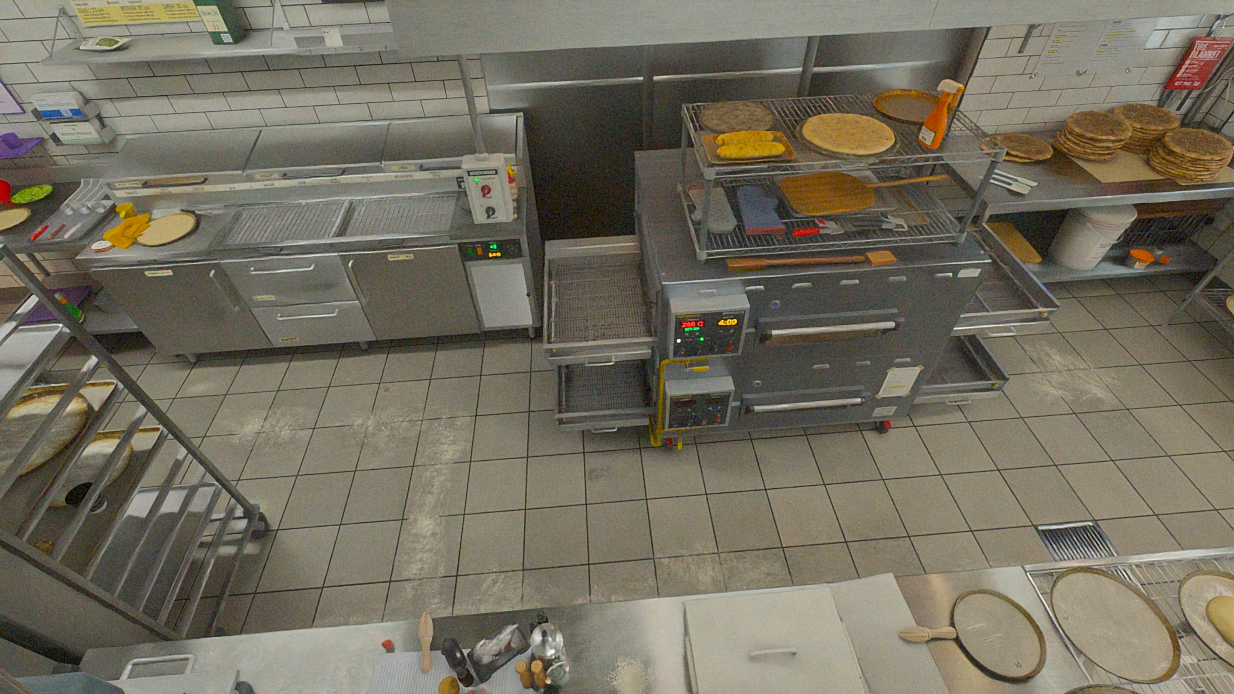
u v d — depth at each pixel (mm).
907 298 2373
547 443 3112
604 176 3737
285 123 3340
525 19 1349
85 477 2053
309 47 2801
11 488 1723
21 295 4038
